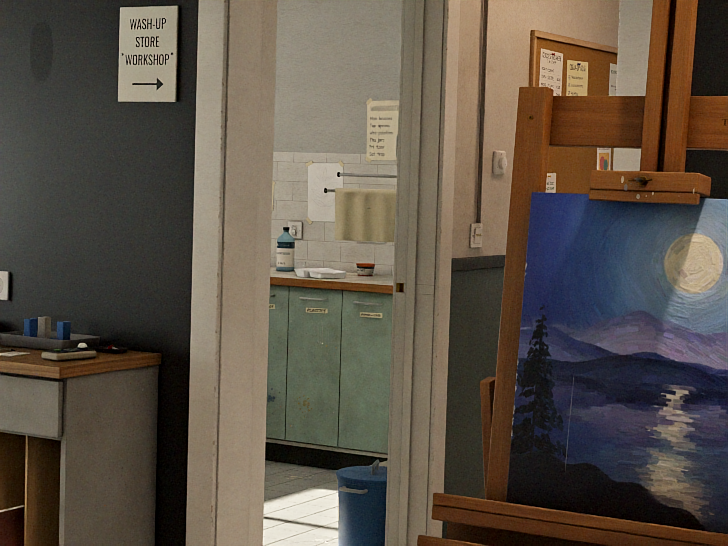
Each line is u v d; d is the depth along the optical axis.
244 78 4.350
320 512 6.659
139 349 4.476
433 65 5.438
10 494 4.330
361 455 7.527
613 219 2.452
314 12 8.195
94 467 4.220
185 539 4.420
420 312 5.501
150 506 4.437
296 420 7.623
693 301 2.379
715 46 3.610
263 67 4.482
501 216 5.898
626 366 2.424
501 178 5.880
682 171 2.438
